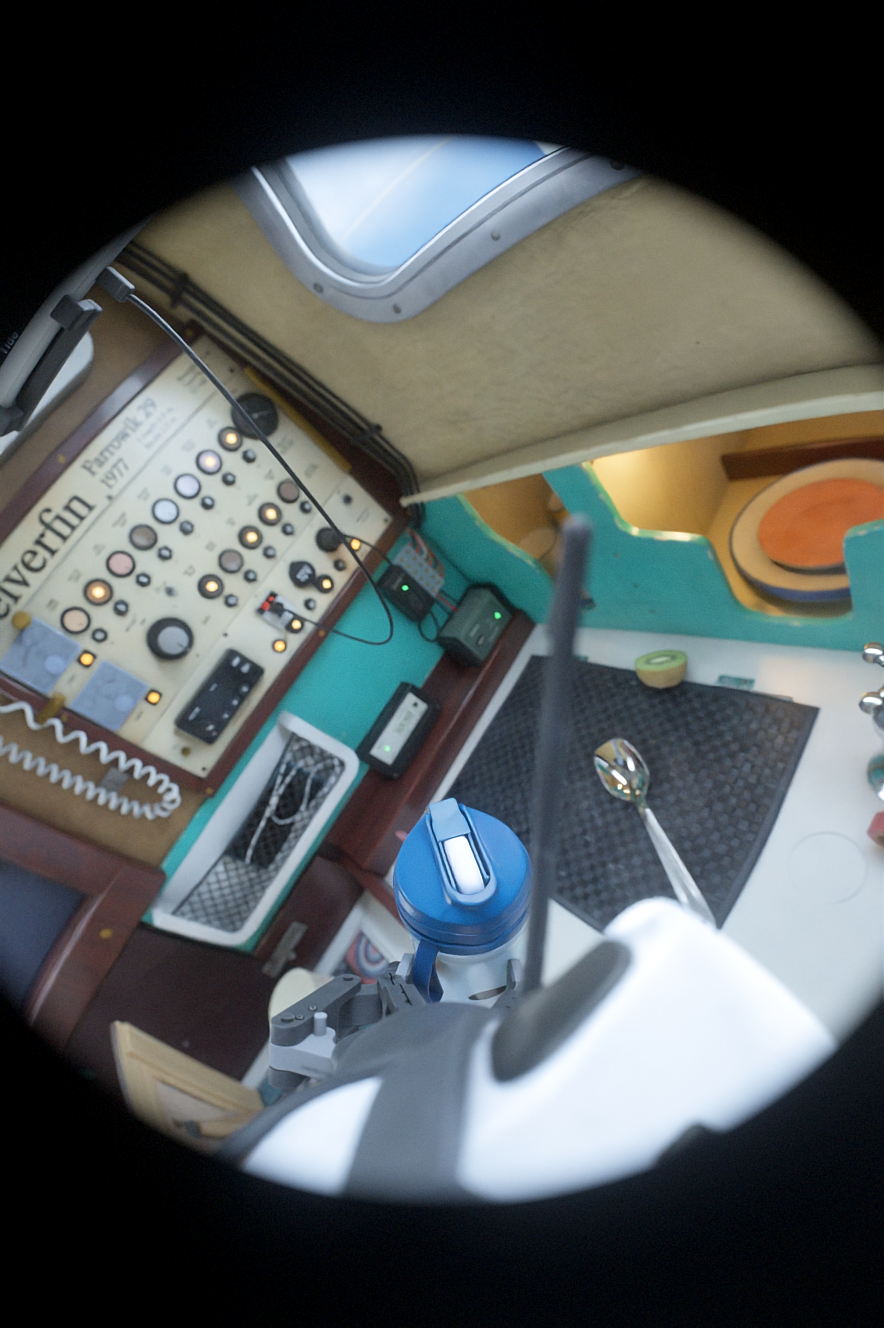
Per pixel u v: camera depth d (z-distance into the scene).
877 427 0.526
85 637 0.471
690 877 0.420
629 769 0.521
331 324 0.419
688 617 0.547
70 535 0.449
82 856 0.490
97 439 0.448
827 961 0.319
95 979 0.504
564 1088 0.058
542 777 0.092
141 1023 0.547
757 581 0.496
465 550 0.688
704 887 0.411
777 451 0.565
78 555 0.456
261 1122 0.080
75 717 0.470
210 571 0.537
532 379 0.396
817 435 0.588
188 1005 0.583
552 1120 0.056
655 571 0.507
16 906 0.491
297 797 0.597
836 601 0.456
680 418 0.346
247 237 0.343
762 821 0.410
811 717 0.431
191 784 0.551
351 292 0.368
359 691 0.684
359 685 0.682
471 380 0.427
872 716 0.300
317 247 0.343
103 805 0.515
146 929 0.547
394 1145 0.053
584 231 0.256
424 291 0.342
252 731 0.582
